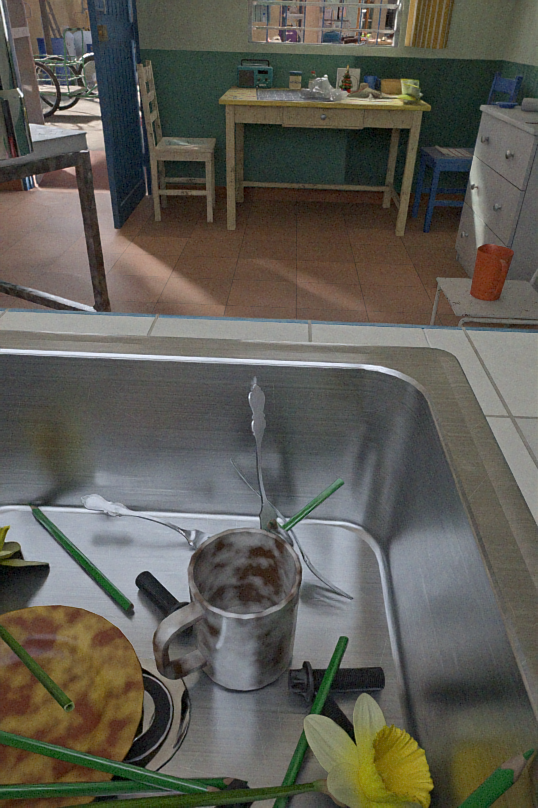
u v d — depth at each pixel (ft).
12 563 1.648
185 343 1.702
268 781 1.247
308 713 1.372
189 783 1.144
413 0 11.934
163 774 1.163
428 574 1.347
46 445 1.801
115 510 1.816
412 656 1.404
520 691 0.867
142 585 1.615
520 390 1.548
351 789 1.078
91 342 1.699
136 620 1.572
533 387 1.563
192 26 12.504
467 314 6.437
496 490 1.198
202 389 1.682
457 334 1.821
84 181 6.772
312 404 1.691
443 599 1.232
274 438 1.754
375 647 1.522
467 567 1.119
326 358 1.653
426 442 1.468
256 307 8.968
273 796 1.146
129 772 1.177
